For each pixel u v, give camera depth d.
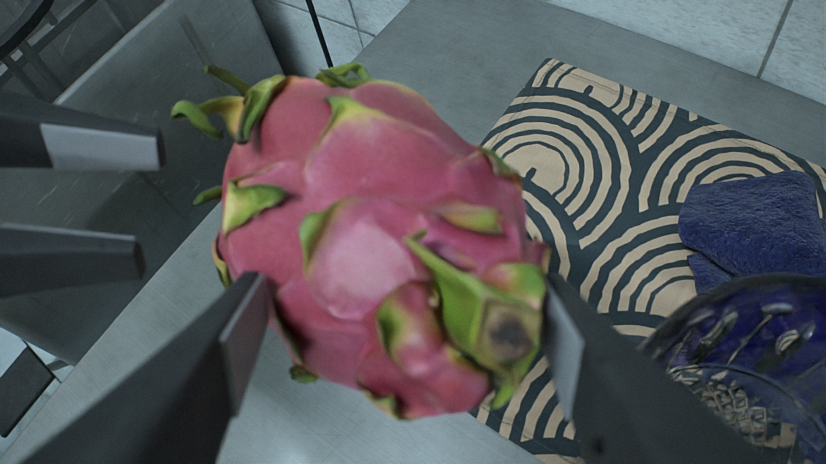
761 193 0.309
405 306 0.105
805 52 0.351
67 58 0.929
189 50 0.614
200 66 0.637
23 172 0.514
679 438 0.069
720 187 0.331
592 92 0.398
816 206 0.290
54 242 0.120
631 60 0.408
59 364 0.924
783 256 0.273
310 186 0.122
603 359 0.089
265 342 0.341
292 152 0.131
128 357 0.348
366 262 0.112
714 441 0.068
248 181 0.130
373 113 0.129
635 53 0.411
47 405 0.339
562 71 0.411
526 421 0.296
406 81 0.429
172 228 0.713
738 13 0.361
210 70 0.179
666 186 0.352
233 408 0.101
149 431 0.069
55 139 0.141
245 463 0.306
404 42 0.451
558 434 0.290
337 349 0.120
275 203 0.122
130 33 0.550
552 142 0.381
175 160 0.669
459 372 0.105
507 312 0.095
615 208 0.350
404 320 0.105
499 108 0.403
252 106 0.148
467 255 0.110
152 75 0.590
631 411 0.076
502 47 0.433
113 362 0.348
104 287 0.660
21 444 0.328
